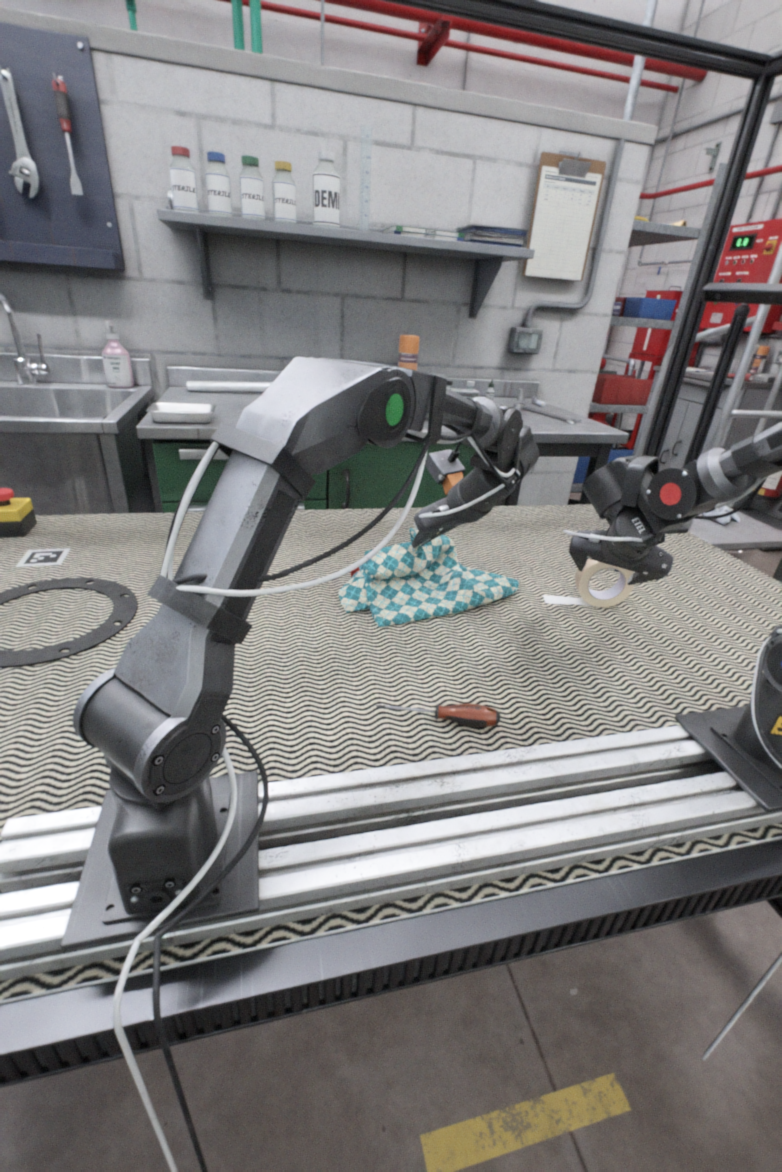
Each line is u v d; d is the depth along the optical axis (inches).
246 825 17.12
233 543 13.36
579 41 35.84
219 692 13.49
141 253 60.17
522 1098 35.31
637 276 183.89
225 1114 33.66
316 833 18.55
